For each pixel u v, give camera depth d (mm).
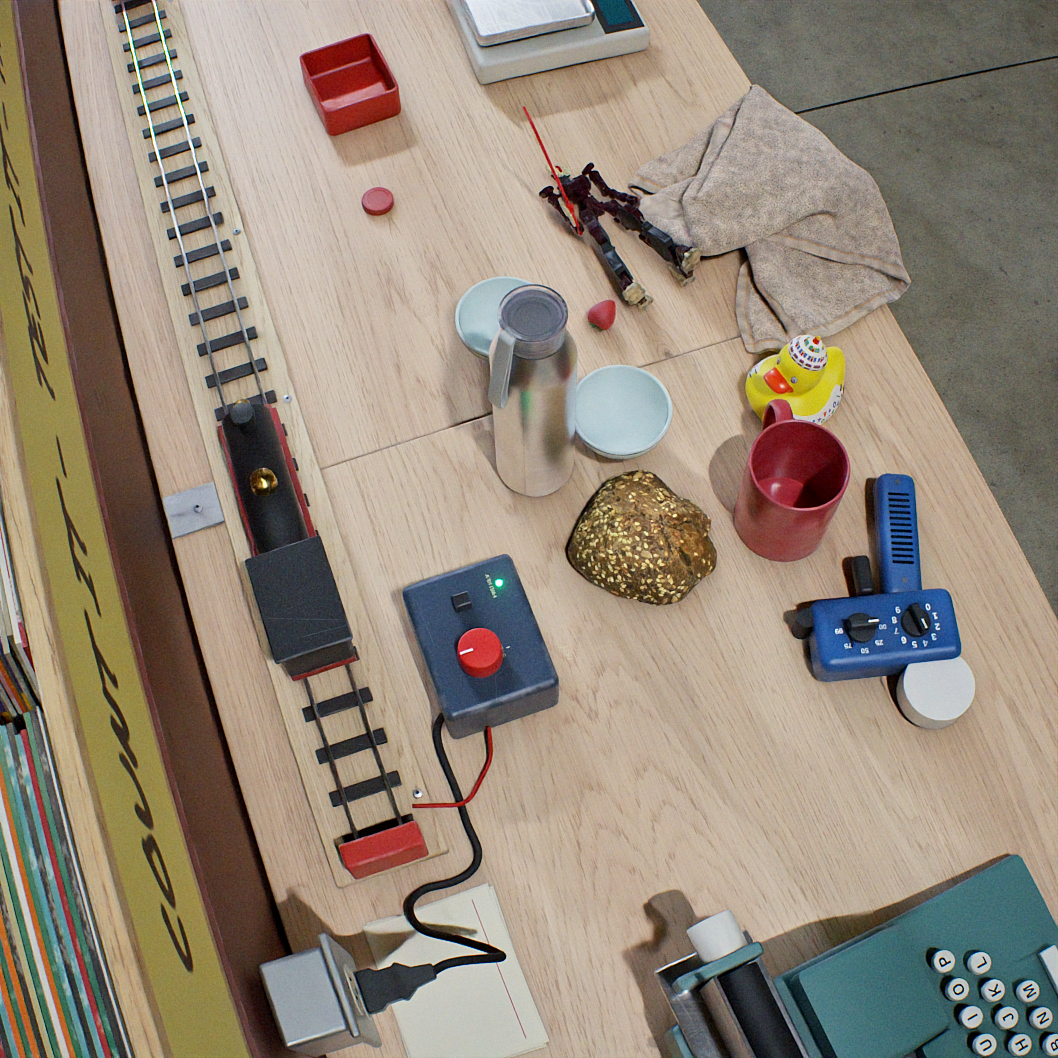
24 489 642
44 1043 749
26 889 797
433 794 1019
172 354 1193
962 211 2223
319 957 772
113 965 541
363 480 1135
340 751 1018
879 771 1019
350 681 1046
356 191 1269
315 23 1375
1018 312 2132
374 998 818
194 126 1298
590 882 988
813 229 1213
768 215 1191
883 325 1195
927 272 2166
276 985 764
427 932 941
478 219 1251
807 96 2338
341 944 969
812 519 1024
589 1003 948
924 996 864
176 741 831
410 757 1019
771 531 1052
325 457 1145
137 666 805
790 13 2436
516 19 1305
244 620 1082
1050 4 2468
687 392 1167
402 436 1152
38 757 838
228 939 758
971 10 2451
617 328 1196
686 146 1259
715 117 1305
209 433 1143
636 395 1138
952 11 2448
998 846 990
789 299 1177
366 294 1217
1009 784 1011
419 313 1206
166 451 1150
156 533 1063
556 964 961
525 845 1001
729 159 1204
